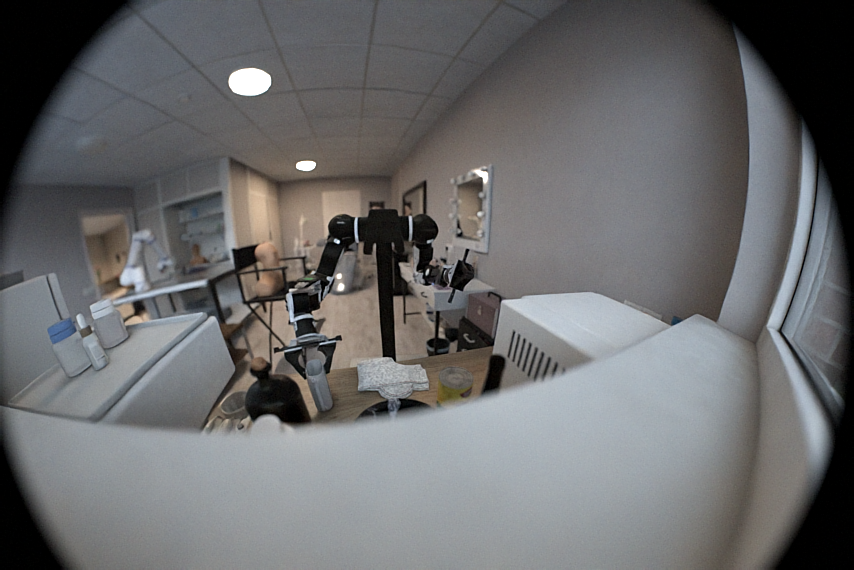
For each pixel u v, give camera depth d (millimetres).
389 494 80
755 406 66
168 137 1064
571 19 359
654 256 523
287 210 4762
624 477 71
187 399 264
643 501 56
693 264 390
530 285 1221
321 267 730
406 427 116
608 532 51
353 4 466
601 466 81
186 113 894
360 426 115
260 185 3379
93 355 148
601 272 761
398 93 1488
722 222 268
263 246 1449
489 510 72
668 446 77
